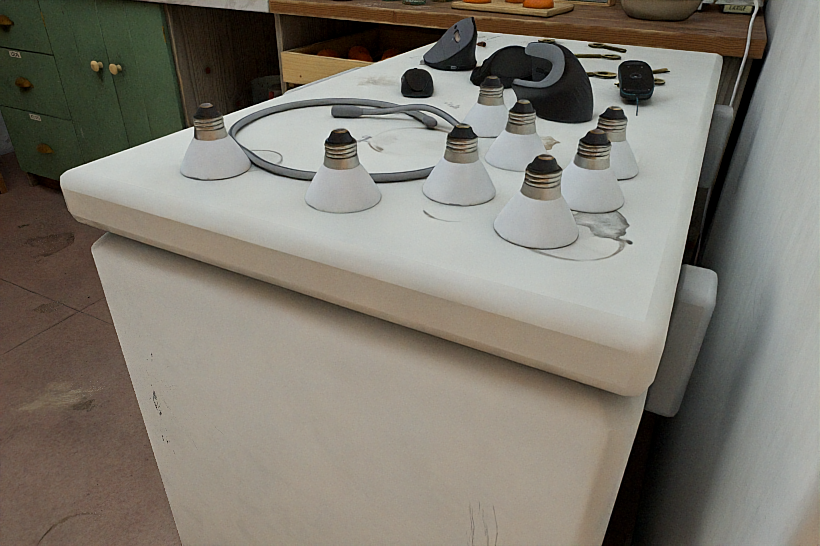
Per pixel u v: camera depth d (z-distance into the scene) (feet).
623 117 1.703
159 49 6.122
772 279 1.607
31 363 5.227
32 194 8.429
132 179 1.667
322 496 1.845
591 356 1.138
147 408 2.128
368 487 1.703
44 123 7.672
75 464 4.266
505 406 1.304
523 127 1.760
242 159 1.726
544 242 1.339
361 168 1.526
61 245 7.126
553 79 2.267
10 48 7.325
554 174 1.317
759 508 1.128
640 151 1.954
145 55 6.255
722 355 2.127
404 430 1.507
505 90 2.655
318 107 2.356
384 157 1.861
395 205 1.543
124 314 1.893
